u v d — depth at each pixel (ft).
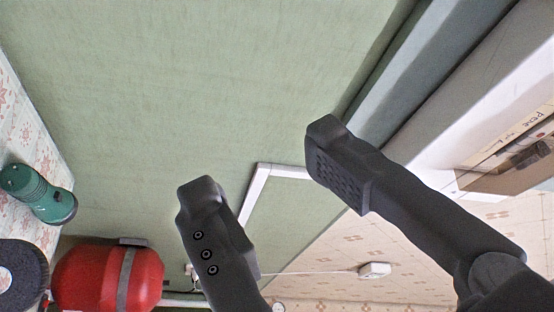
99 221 3.331
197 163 2.353
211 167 2.397
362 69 1.594
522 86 1.254
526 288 0.252
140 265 3.501
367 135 1.908
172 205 2.973
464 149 1.615
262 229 3.455
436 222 0.434
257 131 2.024
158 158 2.304
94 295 3.348
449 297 6.465
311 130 0.548
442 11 1.244
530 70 1.187
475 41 1.355
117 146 2.185
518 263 0.378
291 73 1.622
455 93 1.456
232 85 1.697
